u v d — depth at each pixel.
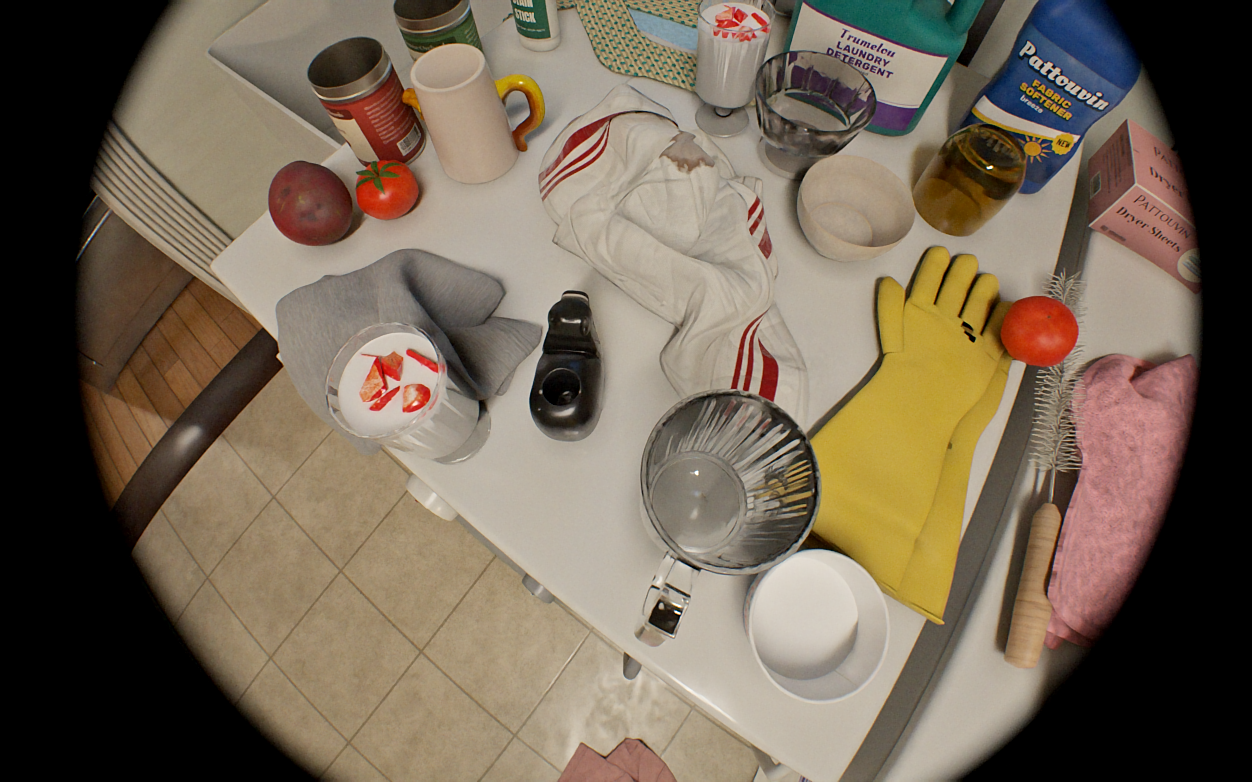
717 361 0.390
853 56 0.442
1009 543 0.332
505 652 1.109
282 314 0.387
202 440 1.308
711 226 0.402
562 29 0.579
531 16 0.517
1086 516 0.318
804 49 0.468
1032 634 0.277
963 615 0.323
